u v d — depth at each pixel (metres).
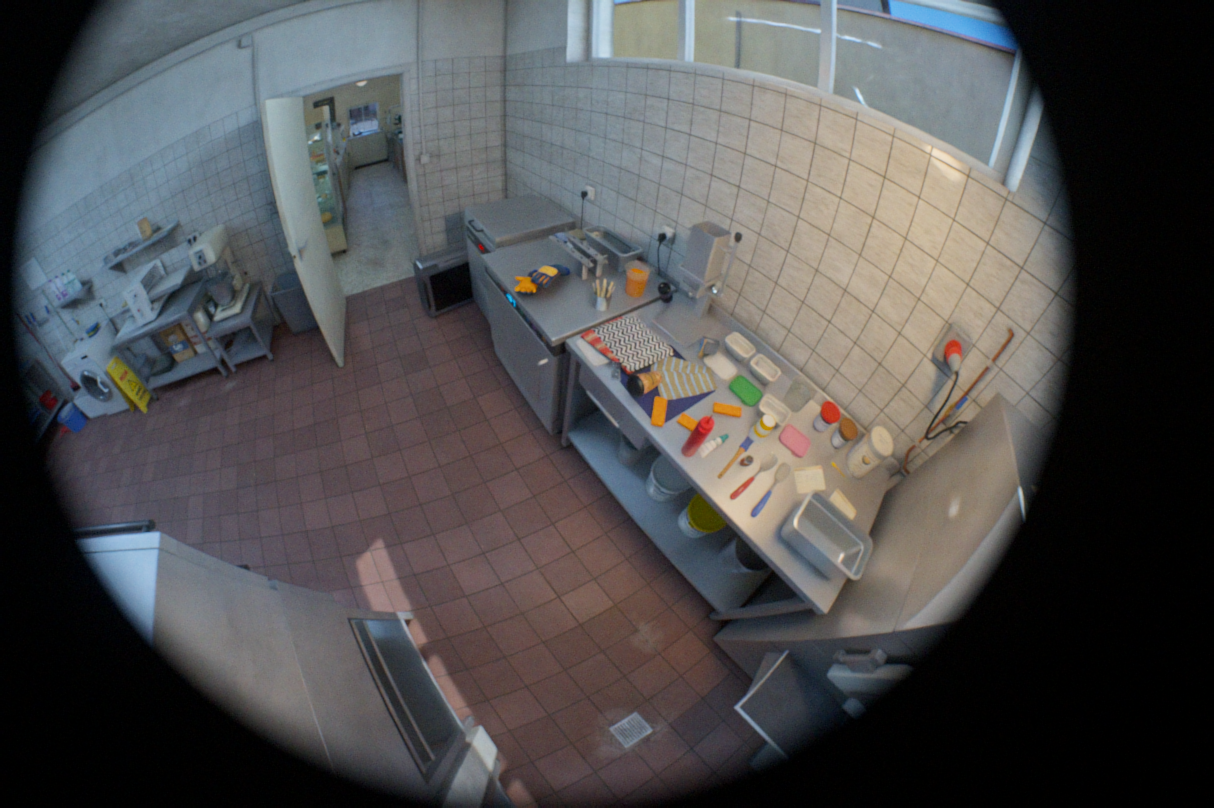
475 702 0.511
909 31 0.870
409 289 3.125
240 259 1.977
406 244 3.894
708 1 2.813
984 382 0.278
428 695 0.450
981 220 0.274
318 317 1.957
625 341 1.307
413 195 2.793
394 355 2.405
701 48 3.356
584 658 0.749
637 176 1.701
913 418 0.547
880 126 0.529
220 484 1.123
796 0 1.800
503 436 1.898
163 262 1.488
